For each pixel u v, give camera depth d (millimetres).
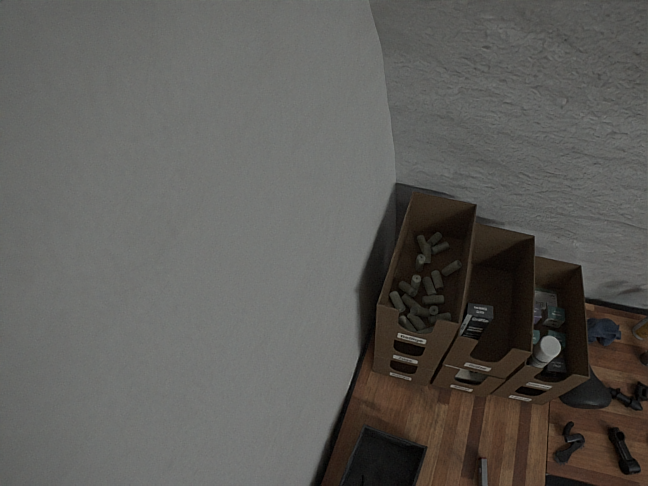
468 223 1061
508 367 884
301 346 547
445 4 452
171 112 192
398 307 951
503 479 927
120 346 186
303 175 413
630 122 575
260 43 261
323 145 454
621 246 1070
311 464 842
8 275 119
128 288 187
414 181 1135
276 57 290
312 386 669
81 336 158
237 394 355
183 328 247
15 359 126
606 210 908
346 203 628
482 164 936
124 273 182
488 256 1168
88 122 141
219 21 208
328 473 972
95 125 145
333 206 557
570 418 1029
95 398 171
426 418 1077
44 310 136
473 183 1033
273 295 402
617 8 365
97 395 172
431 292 977
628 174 740
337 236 618
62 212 138
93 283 162
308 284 519
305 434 697
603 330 1177
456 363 962
